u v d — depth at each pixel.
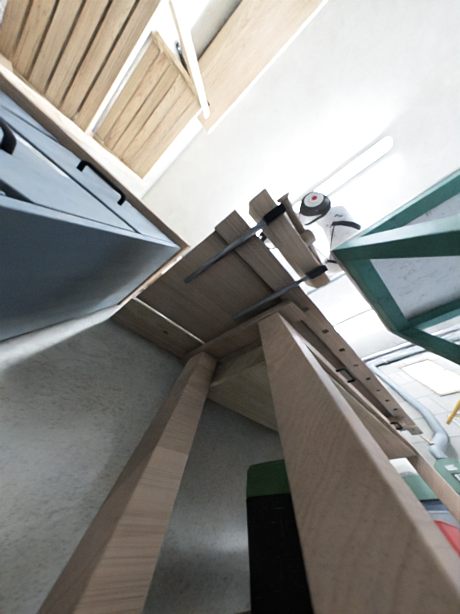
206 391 0.449
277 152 1.446
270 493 0.280
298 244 0.413
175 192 1.619
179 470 0.275
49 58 0.586
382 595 0.078
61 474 0.294
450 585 0.071
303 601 0.185
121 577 0.171
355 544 0.093
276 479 0.292
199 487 0.435
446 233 0.142
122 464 0.360
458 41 1.120
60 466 0.299
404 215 0.268
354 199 1.636
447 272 0.355
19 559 0.223
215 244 0.449
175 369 0.661
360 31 1.102
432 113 1.307
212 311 0.578
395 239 0.190
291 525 0.236
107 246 0.284
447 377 2.060
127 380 0.493
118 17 0.539
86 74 0.606
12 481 0.257
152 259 0.465
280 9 0.859
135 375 0.522
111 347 0.529
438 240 0.152
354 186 1.577
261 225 0.372
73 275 0.299
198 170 1.522
